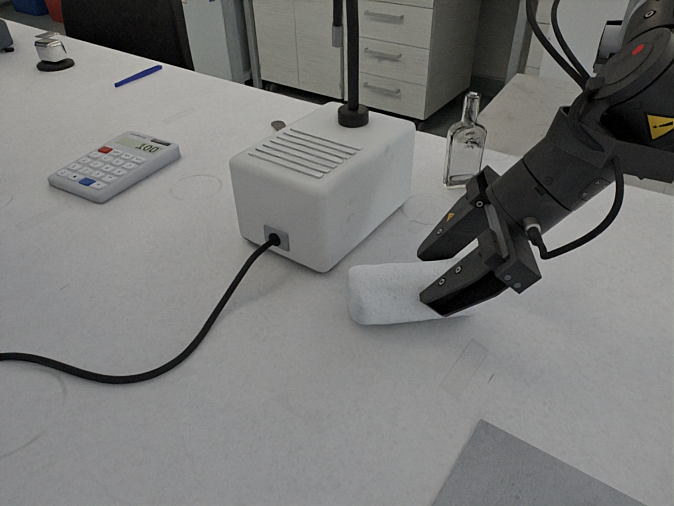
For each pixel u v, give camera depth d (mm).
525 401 421
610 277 535
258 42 3162
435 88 2759
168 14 1343
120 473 381
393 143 560
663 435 396
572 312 498
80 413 422
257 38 3151
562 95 991
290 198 504
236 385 439
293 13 2912
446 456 385
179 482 374
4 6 5125
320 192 481
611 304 505
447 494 362
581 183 386
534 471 374
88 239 606
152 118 868
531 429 401
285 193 505
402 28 2585
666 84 345
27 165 748
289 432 403
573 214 625
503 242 400
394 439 397
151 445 398
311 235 514
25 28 1292
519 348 464
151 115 878
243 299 521
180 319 501
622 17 1614
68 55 1128
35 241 605
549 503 357
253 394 432
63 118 873
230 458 388
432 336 477
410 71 2676
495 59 3099
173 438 402
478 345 468
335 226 517
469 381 437
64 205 664
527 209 404
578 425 404
